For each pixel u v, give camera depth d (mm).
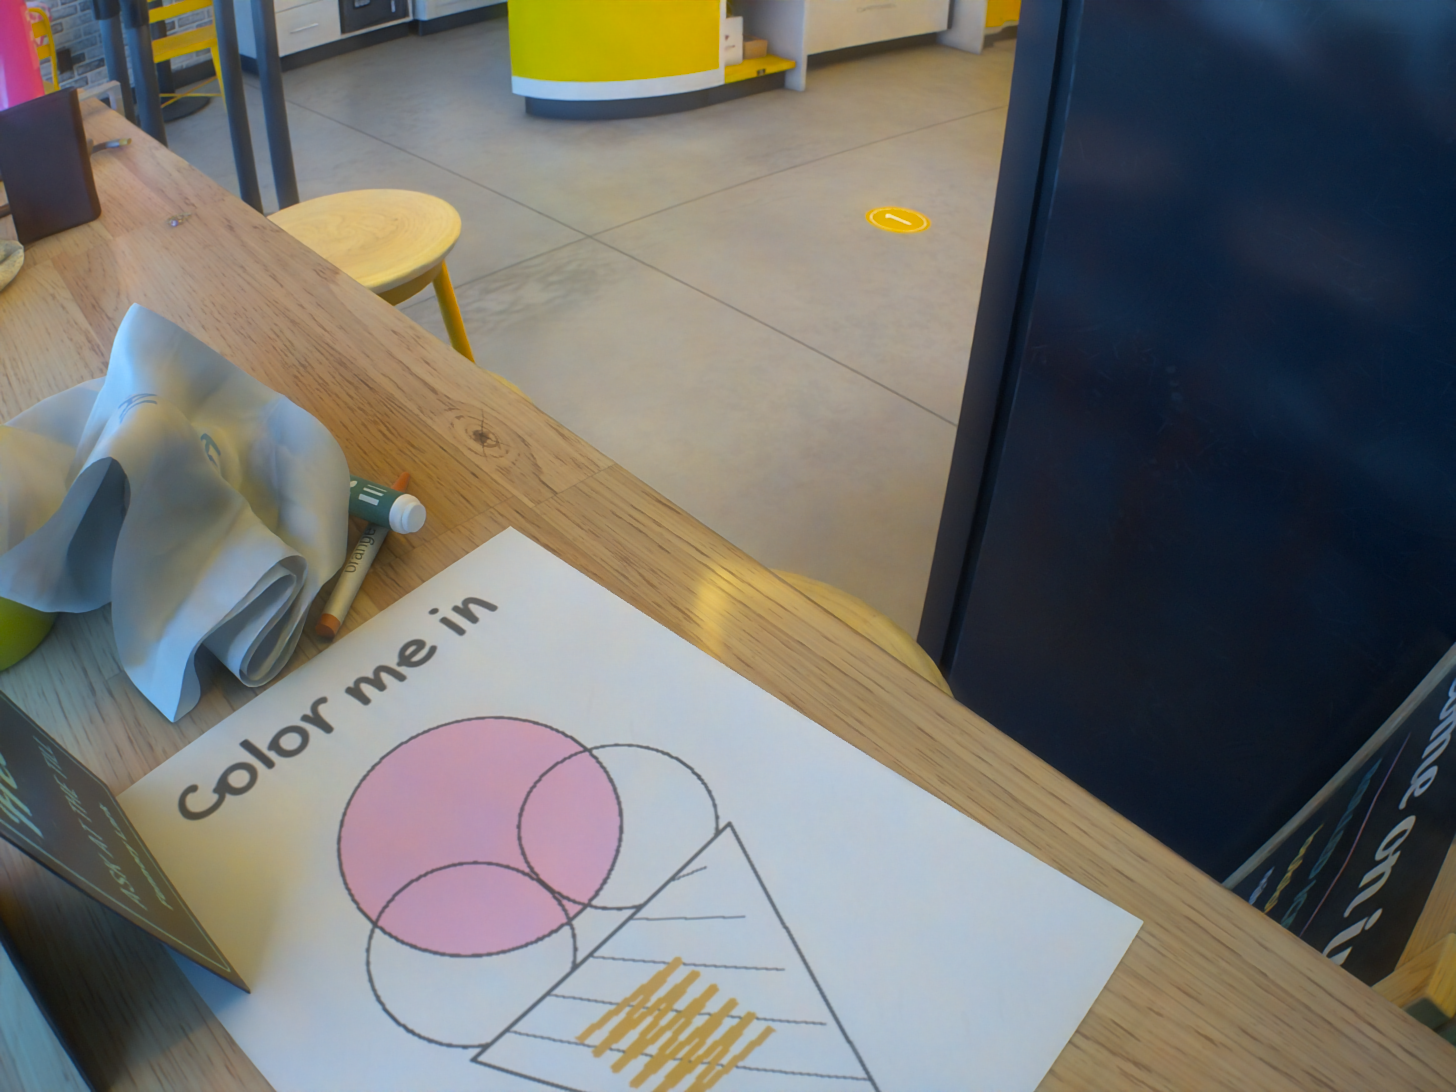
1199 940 276
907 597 1831
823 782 320
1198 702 1134
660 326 2518
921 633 1453
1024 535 1229
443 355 506
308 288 563
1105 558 1151
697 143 3520
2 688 329
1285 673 1023
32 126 595
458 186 3211
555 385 2311
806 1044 254
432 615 369
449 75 4255
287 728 326
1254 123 789
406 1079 240
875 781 321
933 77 4334
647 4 3399
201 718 328
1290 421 901
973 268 2828
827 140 3586
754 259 2812
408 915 278
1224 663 1083
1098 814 312
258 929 269
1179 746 1184
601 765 323
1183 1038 252
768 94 4001
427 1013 255
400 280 1152
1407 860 511
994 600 1316
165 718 327
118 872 231
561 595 379
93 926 262
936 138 3670
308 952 265
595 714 338
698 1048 253
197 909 271
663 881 292
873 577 1867
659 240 2892
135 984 250
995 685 1386
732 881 293
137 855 264
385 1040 248
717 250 2850
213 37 3517
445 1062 245
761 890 290
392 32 4835
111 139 829
